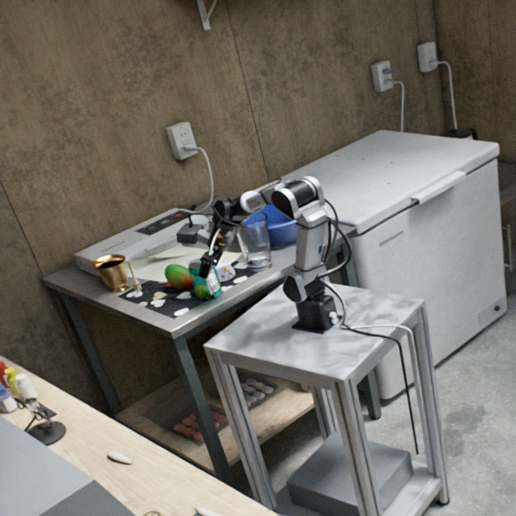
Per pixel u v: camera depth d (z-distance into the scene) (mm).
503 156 3412
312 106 2955
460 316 2948
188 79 2555
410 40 3214
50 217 2368
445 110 3489
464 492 2396
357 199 2541
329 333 1910
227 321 2978
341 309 2001
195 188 2699
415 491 2246
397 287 2632
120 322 2650
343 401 1781
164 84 2501
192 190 2693
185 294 2153
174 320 2037
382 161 2807
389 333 1868
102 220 2491
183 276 2135
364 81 3103
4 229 2282
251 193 1873
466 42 3235
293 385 2652
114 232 2533
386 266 2560
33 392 1888
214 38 2577
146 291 2205
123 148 2468
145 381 2795
